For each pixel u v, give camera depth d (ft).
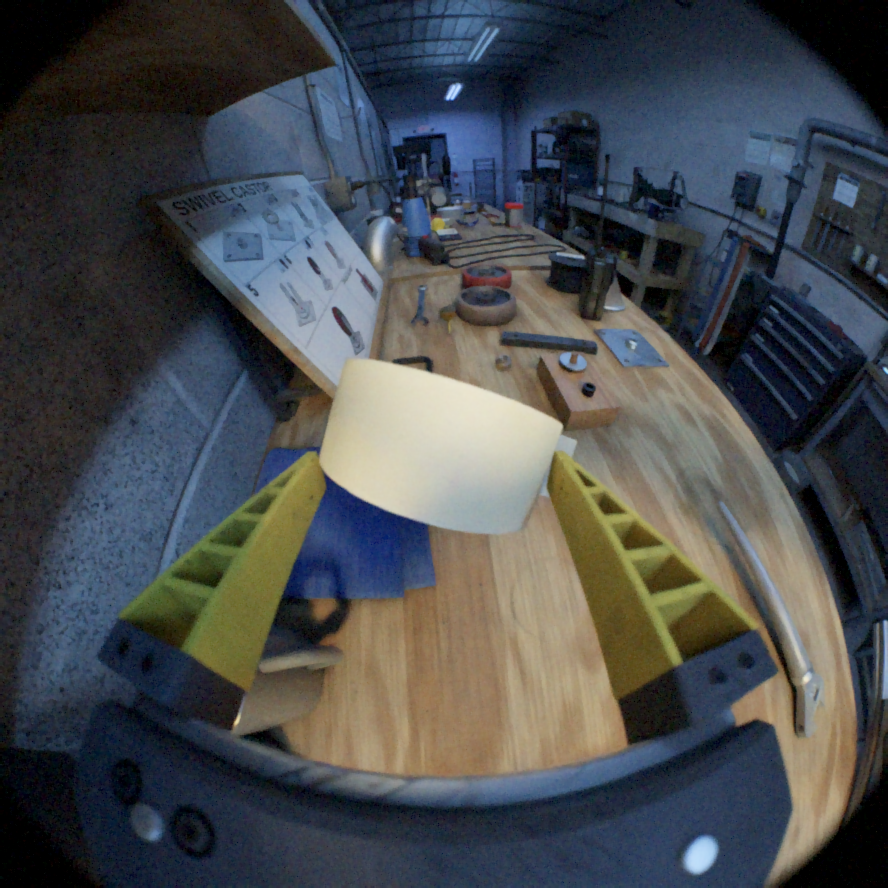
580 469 0.303
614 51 3.035
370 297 1.558
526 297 1.618
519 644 0.583
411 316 1.570
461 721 0.484
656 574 0.202
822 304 2.253
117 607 0.346
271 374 1.201
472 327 1.424
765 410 3.836
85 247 0.257
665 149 4.542
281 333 0.773
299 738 0.457
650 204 4.590
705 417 0.918
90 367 0.348
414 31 4.366
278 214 0.892
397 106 11.759
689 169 4.199
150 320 0.518
